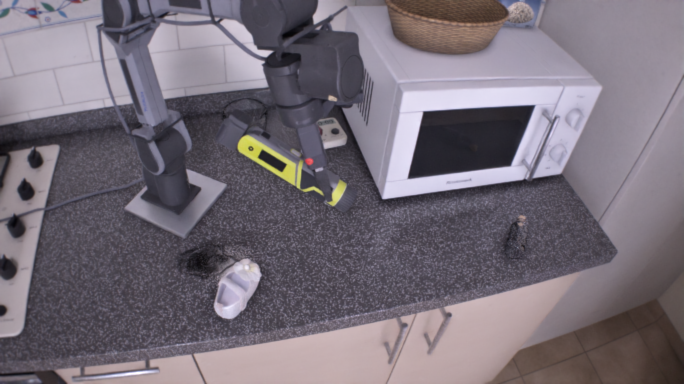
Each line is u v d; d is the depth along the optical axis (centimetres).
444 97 77.9
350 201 67.9
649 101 86.0
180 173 82.6
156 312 72.1
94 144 99.2
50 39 85.0
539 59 89.9
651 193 102.3
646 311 186.7
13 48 82.9
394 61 81.6
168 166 80.0
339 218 90.5
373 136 93.1
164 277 77.0
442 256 86.2
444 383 133.0
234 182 94.7
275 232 86.6
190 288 76.2
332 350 92.9
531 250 89.0
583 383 161.1
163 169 78.3
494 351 124.3
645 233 118.9
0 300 67.8
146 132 74.0
